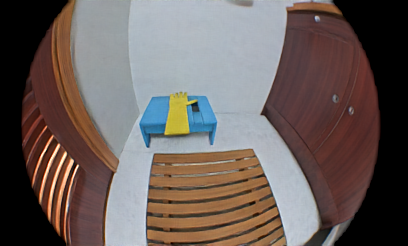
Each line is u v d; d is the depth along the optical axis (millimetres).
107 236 90
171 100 465
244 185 323
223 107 657
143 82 484
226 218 231
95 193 158
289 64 382
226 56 449
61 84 66
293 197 248
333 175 132
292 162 392
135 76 452
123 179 284
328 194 118
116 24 183
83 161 150
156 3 218
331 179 135
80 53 96
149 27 302
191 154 420
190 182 327
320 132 246
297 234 104
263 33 350
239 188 315
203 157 414
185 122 352
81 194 100
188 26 333
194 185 320
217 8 272
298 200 229
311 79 267
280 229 157
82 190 110
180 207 254
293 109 414
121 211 191
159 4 226
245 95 612
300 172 338
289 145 471
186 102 458
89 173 163
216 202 275
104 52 196
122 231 135
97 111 228
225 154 433
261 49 416
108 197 210
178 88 541
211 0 239
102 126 257
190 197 284
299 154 387
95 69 182
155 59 418
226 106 654
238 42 398
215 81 538
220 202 275
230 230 196
